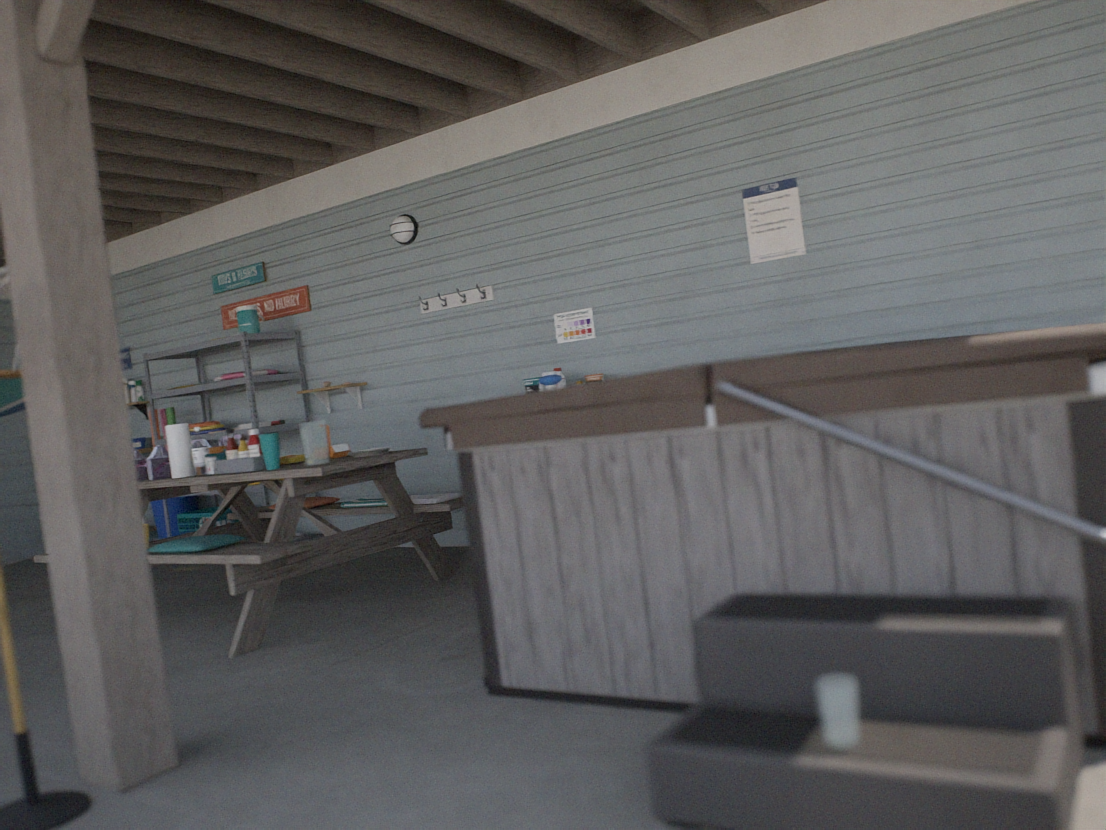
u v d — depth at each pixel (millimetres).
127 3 3849
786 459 2417
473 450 2973
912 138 4445
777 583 2461
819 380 2318
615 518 2714
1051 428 2072
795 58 4688
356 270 6500
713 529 2548
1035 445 2093
